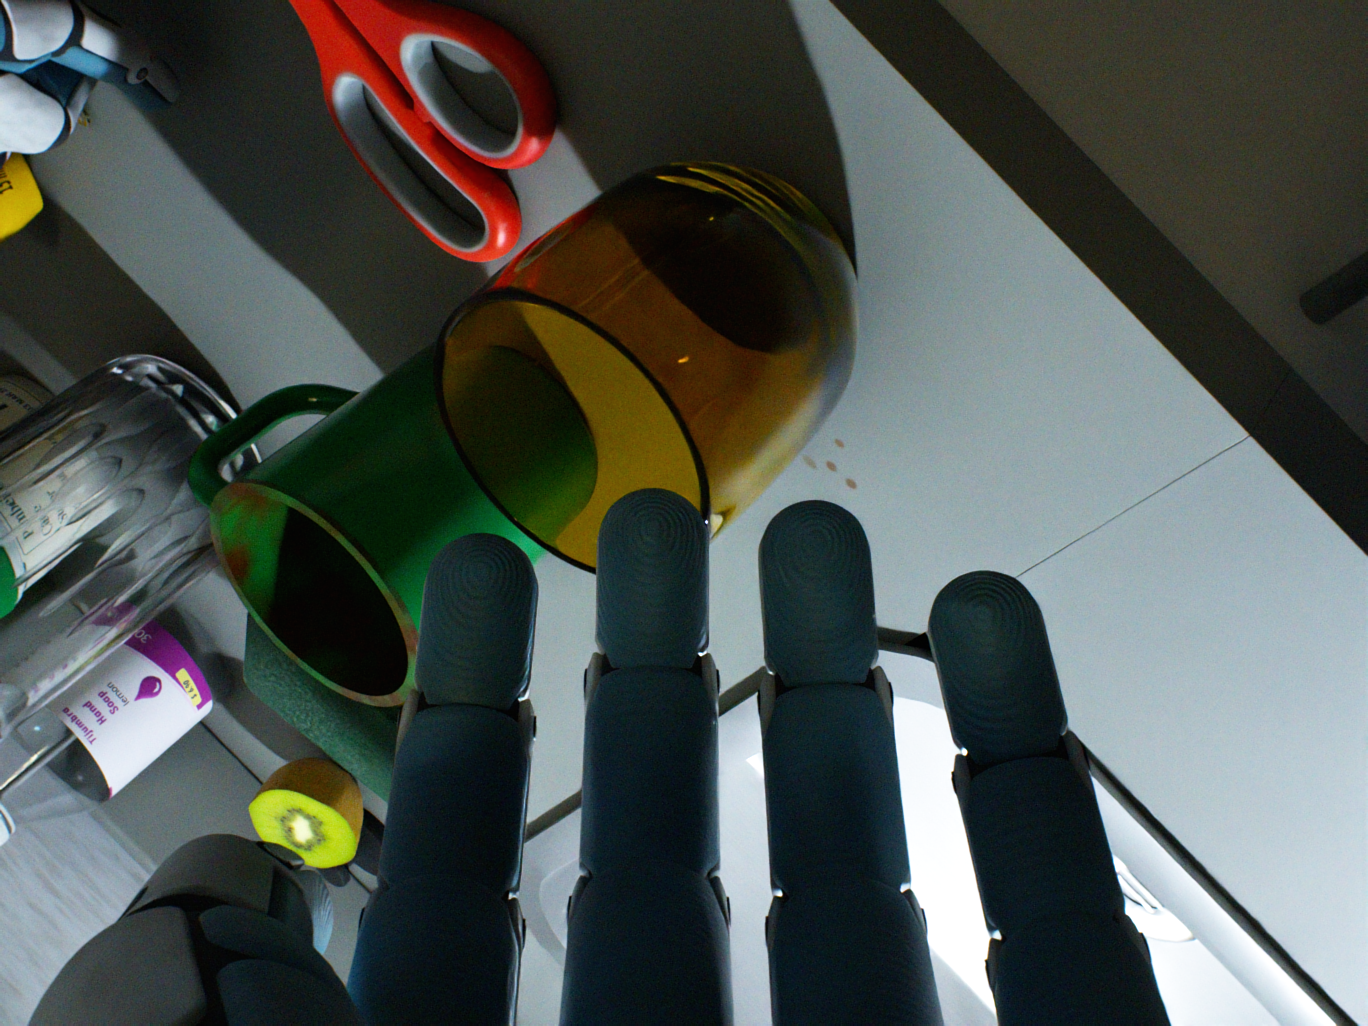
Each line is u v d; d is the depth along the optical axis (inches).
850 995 5.57
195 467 18.38
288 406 19.38
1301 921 16.38
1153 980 5.45
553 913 27.04
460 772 6.63
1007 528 15.53
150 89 18.11
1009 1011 5.42
